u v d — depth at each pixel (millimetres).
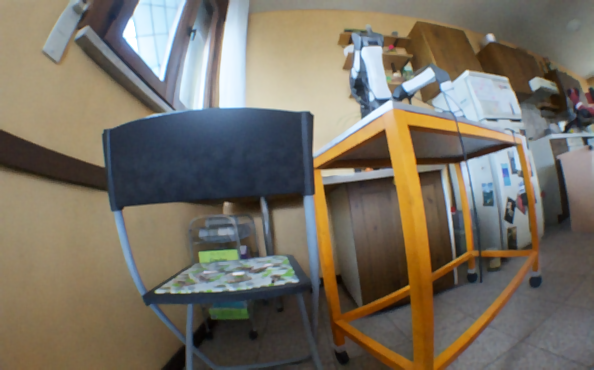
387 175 1115
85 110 362
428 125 446
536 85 1881
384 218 1102
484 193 1412
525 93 1914
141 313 468
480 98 1361
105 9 341
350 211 1083
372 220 1092
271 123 363
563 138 1573
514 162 1313
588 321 298
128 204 297
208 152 321
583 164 981
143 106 662
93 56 352
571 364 205
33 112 181
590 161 907
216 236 939
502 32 2374
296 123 388
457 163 1181
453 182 1776
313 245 419
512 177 1285
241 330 917
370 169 1367
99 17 328
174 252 792
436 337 668
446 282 1072
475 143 831
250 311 873
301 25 1996
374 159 887
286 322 1012
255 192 356
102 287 345
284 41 1928
